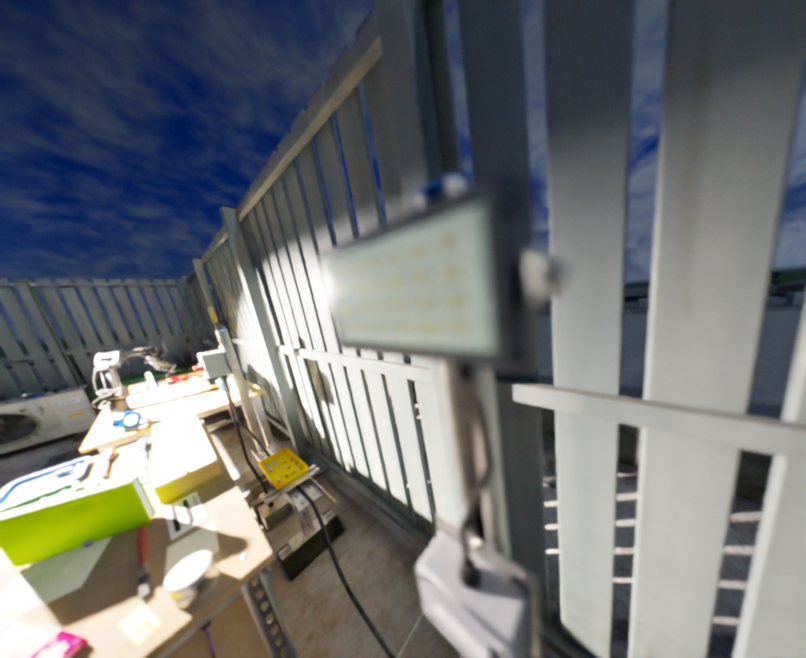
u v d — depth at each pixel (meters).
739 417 0.288
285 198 0.886
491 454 0.198
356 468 1.155
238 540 0.489
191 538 0.502
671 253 0.298
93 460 0.846
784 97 0.226
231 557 0.456
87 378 2.599
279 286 1.147
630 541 0.917
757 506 1.004
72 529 0.497
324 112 0.606
